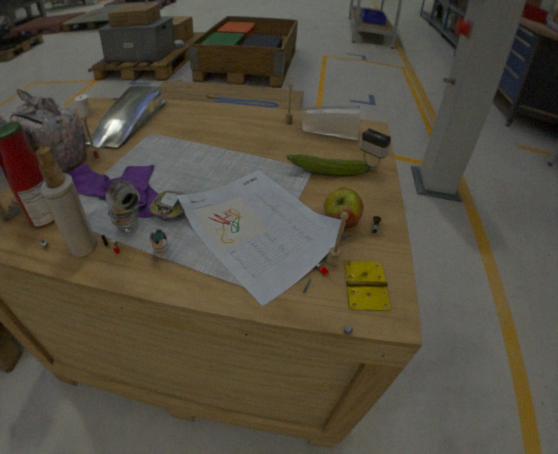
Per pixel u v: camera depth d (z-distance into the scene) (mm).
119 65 2989
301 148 861
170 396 943
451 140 1656
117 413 1038
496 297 1387
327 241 621
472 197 1888
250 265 594
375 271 589
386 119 2520
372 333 507
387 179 781
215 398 869
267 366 667
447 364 1177
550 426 965
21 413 993
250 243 629
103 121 907
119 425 1010
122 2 5612
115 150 848
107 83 2981
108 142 858
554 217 1793
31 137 702
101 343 772
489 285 1435
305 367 641
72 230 554
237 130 918
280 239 638
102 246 618
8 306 774
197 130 916
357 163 764
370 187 757
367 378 595
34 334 866
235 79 2859
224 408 918
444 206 1818
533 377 1109
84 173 770
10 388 1050
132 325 661
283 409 835
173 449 971
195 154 830
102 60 3069
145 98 952
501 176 2067
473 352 1206
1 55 3819
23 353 1154
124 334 701
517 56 2426
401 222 680
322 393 719
